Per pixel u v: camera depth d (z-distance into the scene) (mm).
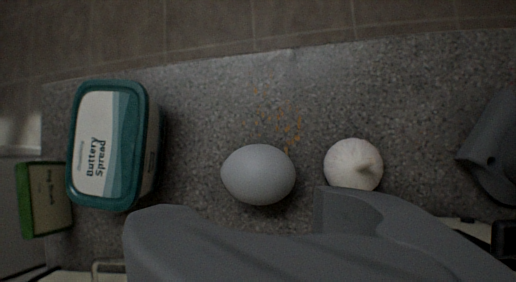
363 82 316
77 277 345
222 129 345
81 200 302
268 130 334
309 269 62
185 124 354
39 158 1489
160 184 356
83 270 373
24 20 1578
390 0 1182
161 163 354
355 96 317
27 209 316
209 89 351
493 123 261
